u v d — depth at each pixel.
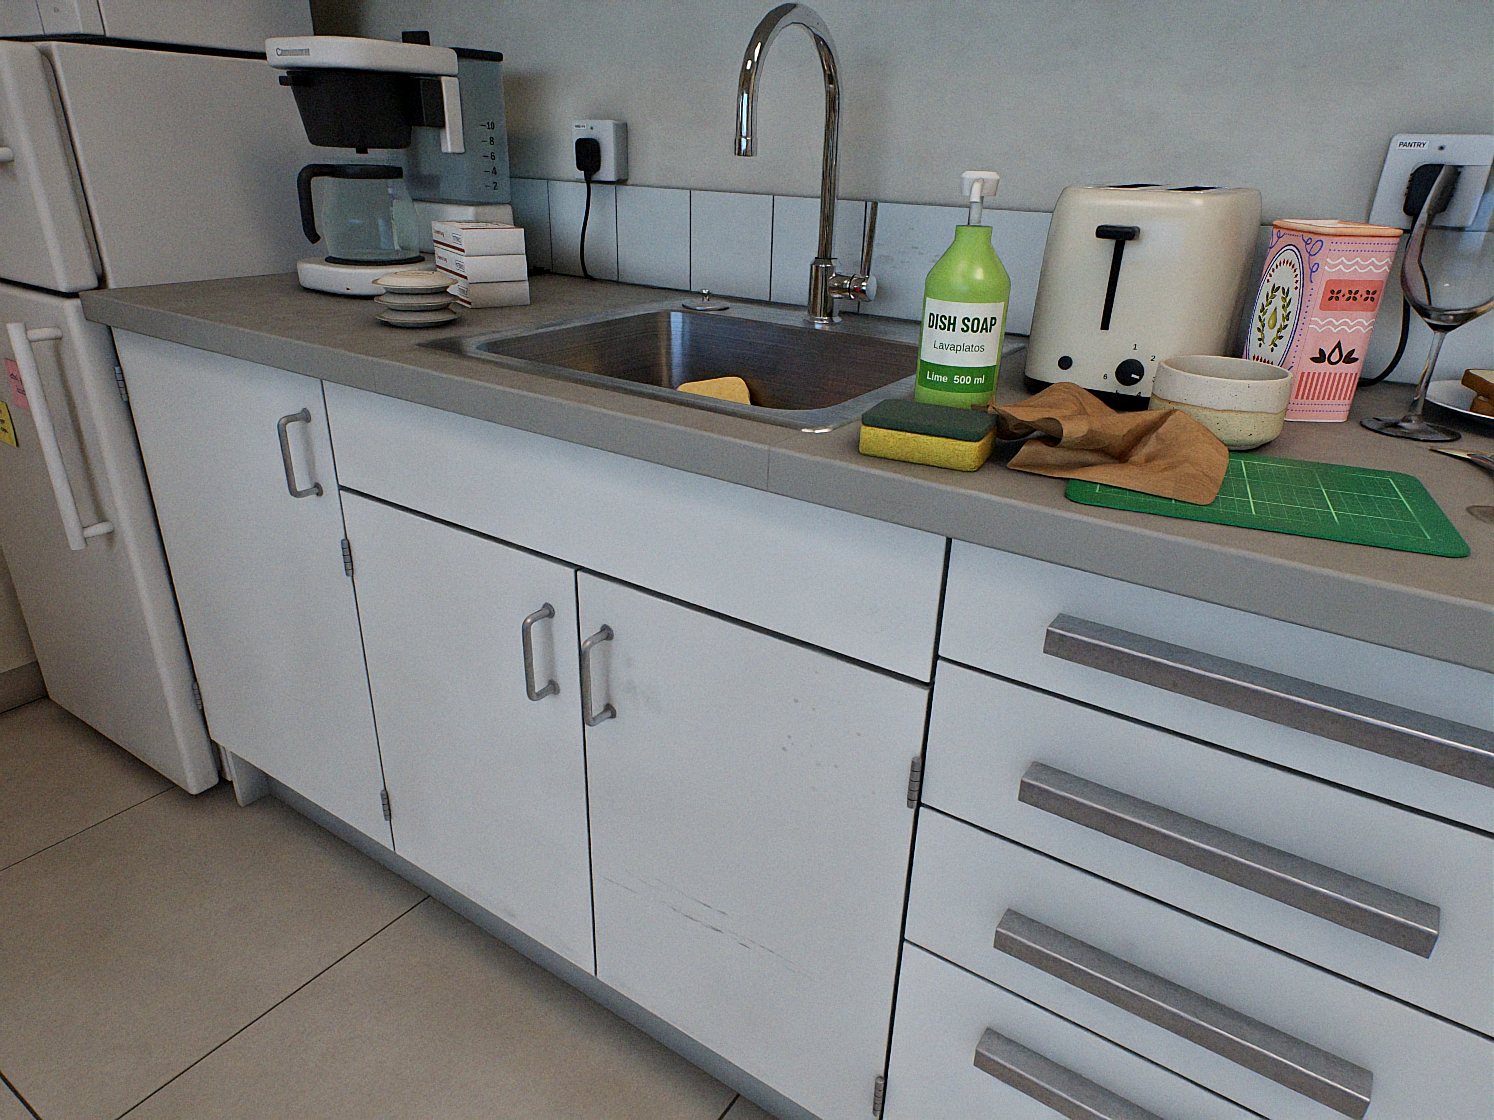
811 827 0.921
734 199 1.415
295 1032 1.318
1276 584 0.587
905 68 1.225
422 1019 1.341
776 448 0.765
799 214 1.364
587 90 1.510
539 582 1.032
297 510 1.265
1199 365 0.848
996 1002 0.861
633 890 1.118
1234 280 0.904
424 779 1.307
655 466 0.883
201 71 1.426
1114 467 0.696
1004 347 1.155
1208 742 0.681
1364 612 0.565
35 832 1.672
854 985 0.958
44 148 1.293
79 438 1.478
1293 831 0.661
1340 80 0.986
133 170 1.385
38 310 1.412
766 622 0.869
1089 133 1.130
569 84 1.526
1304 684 0.619
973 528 0.689
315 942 1.462
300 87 1.306
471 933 1.486
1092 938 0.781
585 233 1.595
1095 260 0.871
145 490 1.506
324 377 1.081
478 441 1.013
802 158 1.343
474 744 1.208
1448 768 0.569
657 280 1.542
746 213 1.412
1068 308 0.896
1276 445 0.809
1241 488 0.693
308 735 1.460
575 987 1.395
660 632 0.951
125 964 1.417
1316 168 1.020
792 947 0.992
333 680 1.361
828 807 0.900
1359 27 0.965
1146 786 0.711
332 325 1.177
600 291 1.498
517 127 1.614
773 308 1.370
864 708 0.837
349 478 1.173
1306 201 1.034
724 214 1.433
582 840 1.143
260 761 1.590
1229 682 0.624
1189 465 0.681
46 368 1.462
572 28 1.489
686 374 1.371
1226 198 0.834
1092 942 0.782
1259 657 0.636
